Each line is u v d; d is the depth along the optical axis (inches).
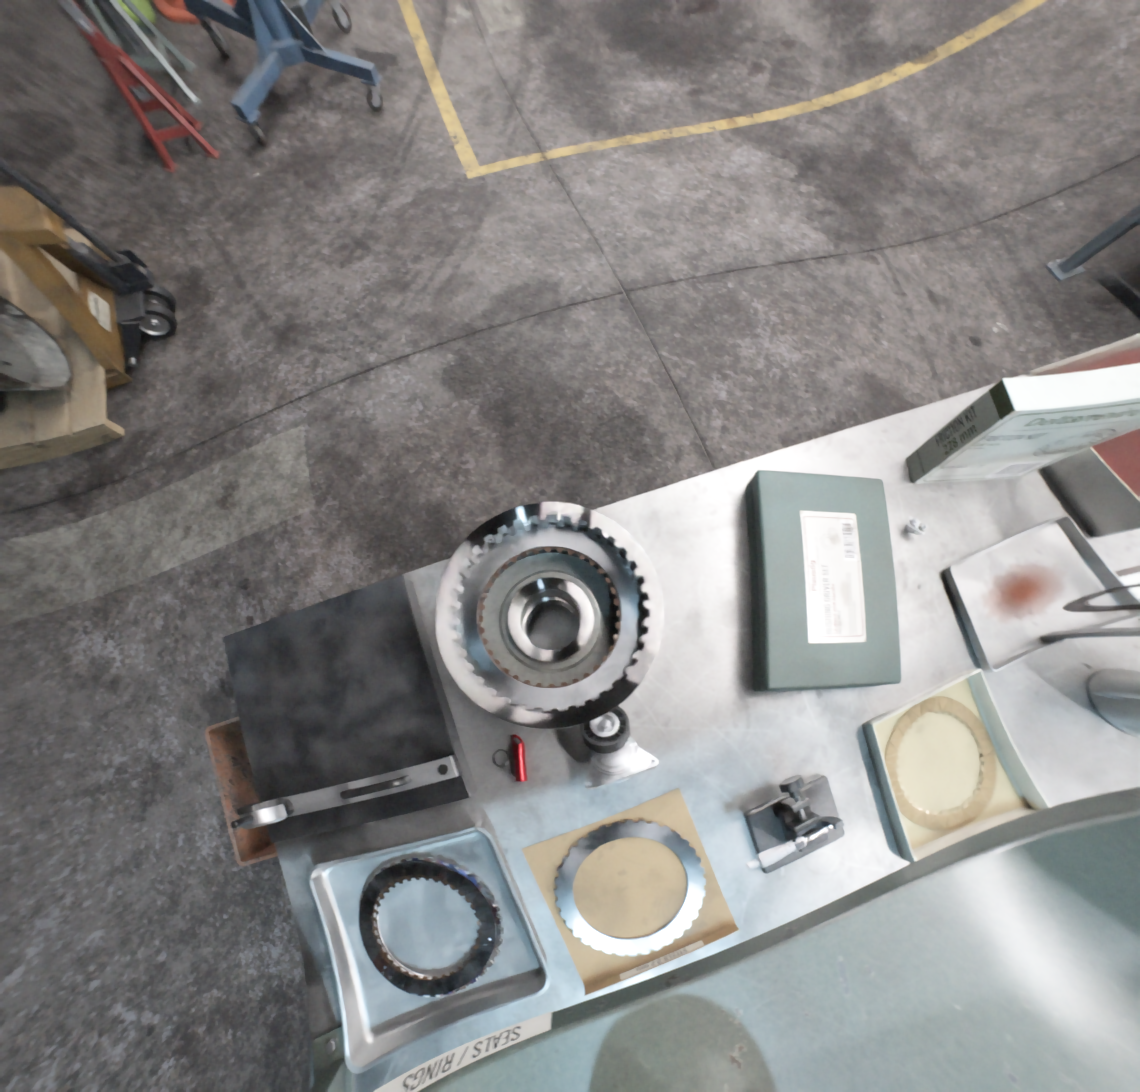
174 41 99.98
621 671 22.68
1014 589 28.96
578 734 27.75
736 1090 9.51
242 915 54.98
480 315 77.31
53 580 67.39
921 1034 9.75
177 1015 52.77
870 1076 9.59
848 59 96.27
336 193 87.87
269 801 20.84
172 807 58.50
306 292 80.49
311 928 24.70
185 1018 52.66
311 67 99.17
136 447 73.41
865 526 27.95
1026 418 22.61
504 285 78.90
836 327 76.40
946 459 27.38
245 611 65.73
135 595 66.54
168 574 67.33
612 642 24.41
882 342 75.75
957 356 75.22
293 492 70.17
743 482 31.35
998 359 75.07
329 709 26.07
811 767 26.83
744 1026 9.77
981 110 90.63
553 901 25.18
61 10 100.05
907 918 10.26
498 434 71.66
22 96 94.24
